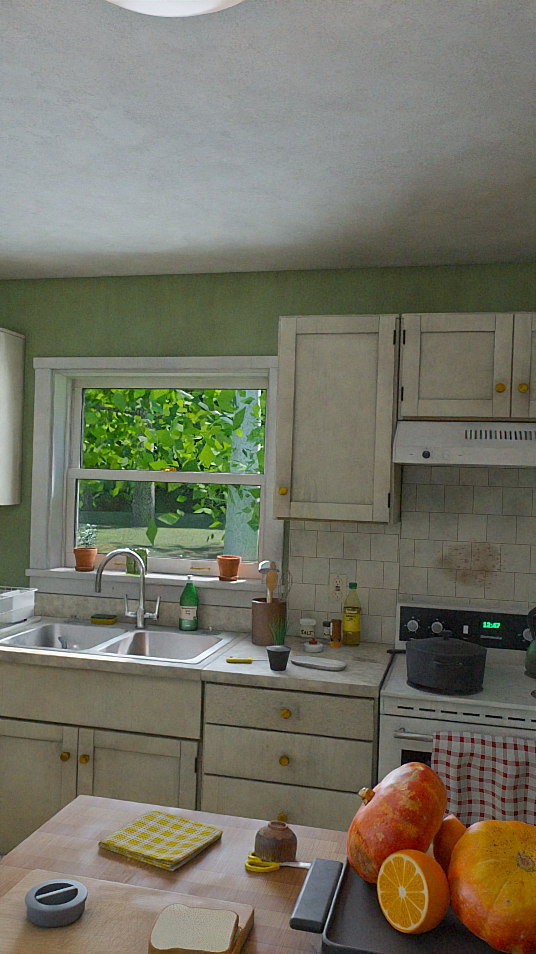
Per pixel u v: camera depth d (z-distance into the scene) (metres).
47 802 2.752
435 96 1.701
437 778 1.155
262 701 2.542
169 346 3.296
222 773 2.576
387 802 1.113
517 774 2.265
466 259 2.936
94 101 1.775
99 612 3.355
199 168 2.144
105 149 2.038
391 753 2.443
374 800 1.139
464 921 0.990
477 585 2.990
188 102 1.765
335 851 1.349
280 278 3.180
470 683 2.431
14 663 2.774
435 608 2.942
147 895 1.149
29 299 3.455
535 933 0.951
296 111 1.791
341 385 2.794
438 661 2.421
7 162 2.145
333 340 2.801
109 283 3.362
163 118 1.849
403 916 1.015
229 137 1.941
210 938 1.004
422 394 2.726
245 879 1.246
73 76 1.665
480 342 2.678
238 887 1.221
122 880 1.231
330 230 2.644
